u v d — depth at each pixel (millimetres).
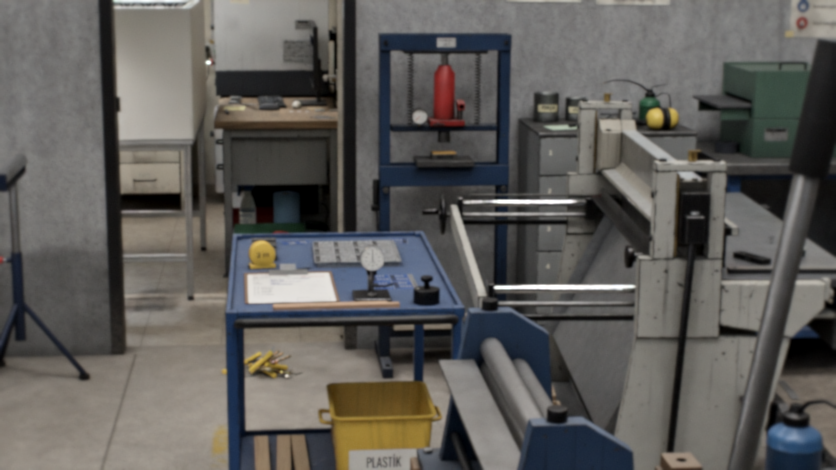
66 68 5627
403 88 5781
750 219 4056
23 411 5178
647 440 3394
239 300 3529
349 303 3452
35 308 5803
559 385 4530
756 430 1121
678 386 3323
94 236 5770
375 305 3453
